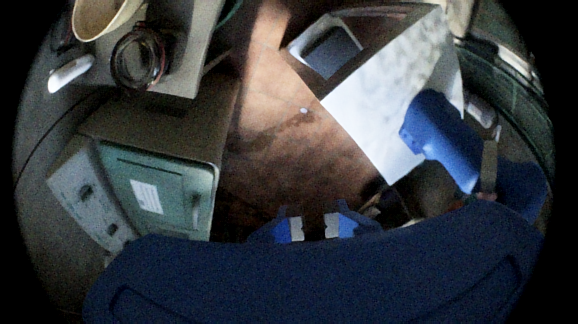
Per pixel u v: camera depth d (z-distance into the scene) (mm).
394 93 280
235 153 1348
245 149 1334
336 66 722
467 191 187
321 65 715
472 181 165
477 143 160
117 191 341
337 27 599
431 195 1432
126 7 71
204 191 384
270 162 1470
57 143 147
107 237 342
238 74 914
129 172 297
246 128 1202
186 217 463
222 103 560
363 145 374
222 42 599
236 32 578
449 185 1233
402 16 240
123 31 137
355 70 247
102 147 235
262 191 1744
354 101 290
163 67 164
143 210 409
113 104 317
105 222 327
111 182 335
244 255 54
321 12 670
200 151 357
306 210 2154
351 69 256
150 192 354
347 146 1455
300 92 1057
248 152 1360
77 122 229
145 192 352
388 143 380
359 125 331
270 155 1414
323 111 1180
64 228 165
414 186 1678
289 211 98
